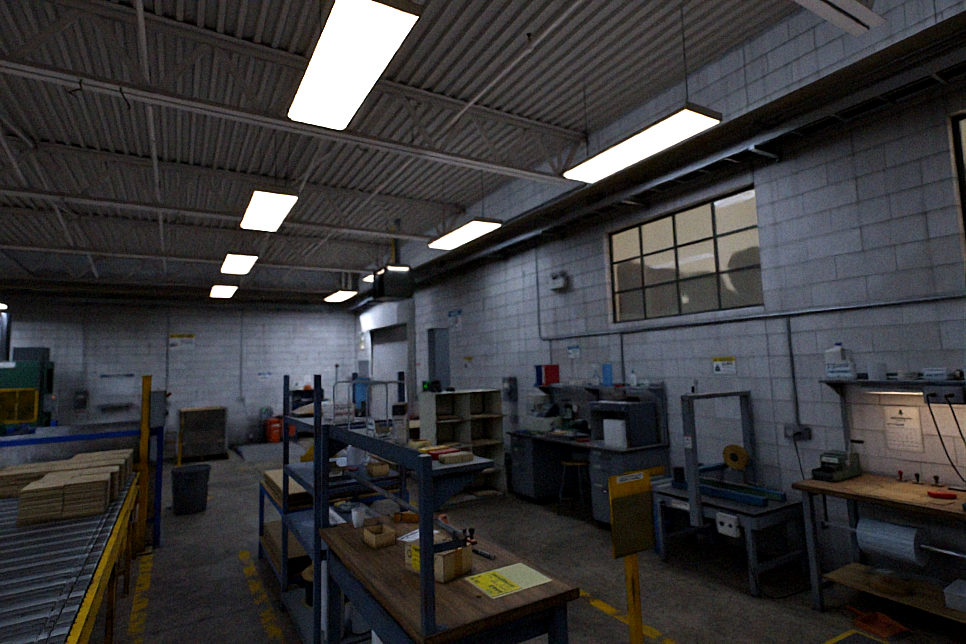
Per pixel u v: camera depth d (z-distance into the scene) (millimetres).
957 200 3694
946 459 3694
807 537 3779
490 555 2441
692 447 4354
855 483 3774
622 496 2191
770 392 4753
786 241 4658
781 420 4664
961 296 3623
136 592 4433
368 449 2432
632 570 2182
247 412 14081
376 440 2338
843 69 3990
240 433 13944
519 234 8162
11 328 11822
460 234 7686
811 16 4535
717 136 4910
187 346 13514
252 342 14319
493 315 8926
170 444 13117
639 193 6143
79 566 2714
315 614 3072
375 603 2297
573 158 7189
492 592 2074
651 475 5393
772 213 4772
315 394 3195
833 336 4315
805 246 4519
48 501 3584
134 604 4202
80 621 2101
